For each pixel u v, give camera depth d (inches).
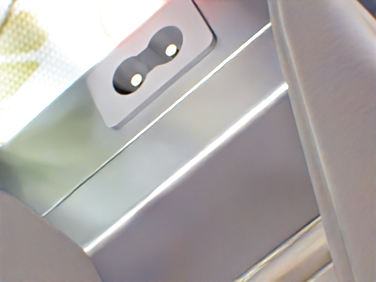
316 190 2.31
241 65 6.96
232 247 7.71
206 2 7.35
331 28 2.69
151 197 6.97
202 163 6.88
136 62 7.55
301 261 8.44
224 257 7.76
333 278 8.62
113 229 7.05
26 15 7.26
